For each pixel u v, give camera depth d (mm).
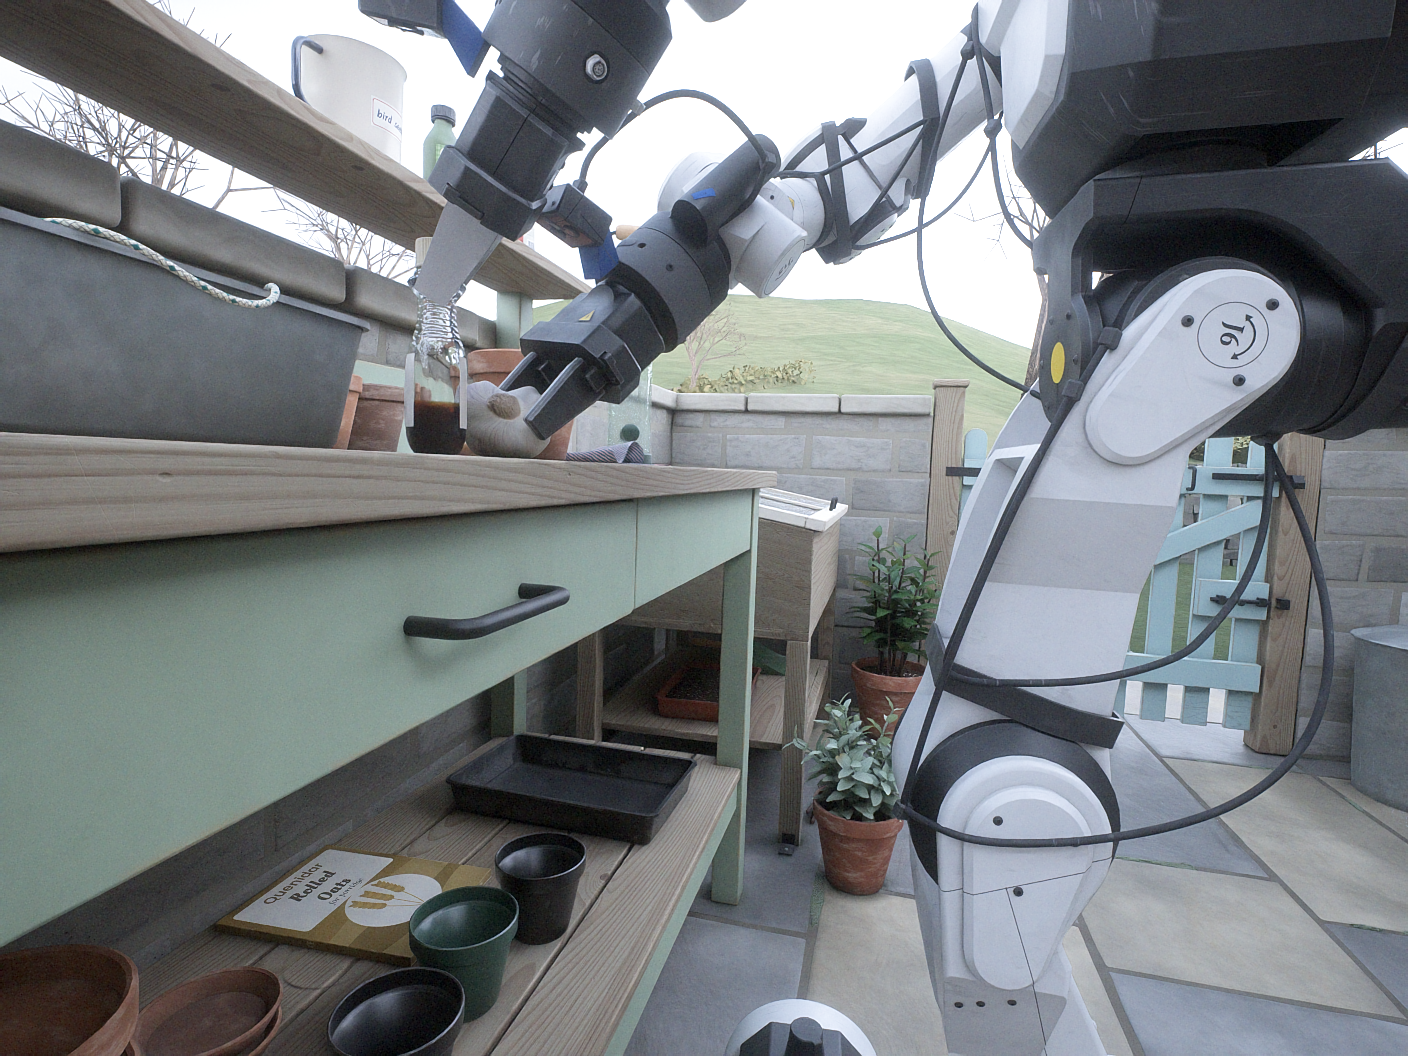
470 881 974
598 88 400
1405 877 1631
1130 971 1285
